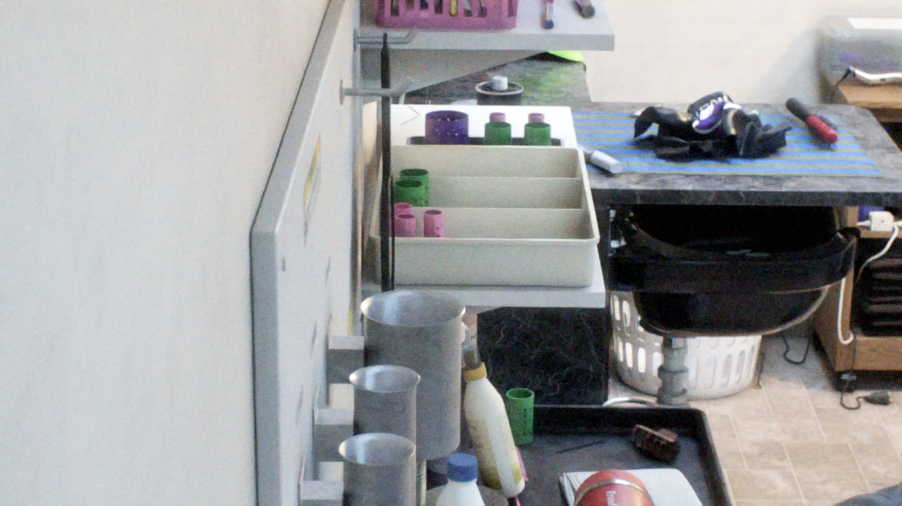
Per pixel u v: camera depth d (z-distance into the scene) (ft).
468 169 7.853
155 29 2.482
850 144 10.936
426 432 4.976
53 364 1.885
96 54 2.086
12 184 1.704
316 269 4.583
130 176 2.308
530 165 7.847
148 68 2.430
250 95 3.595
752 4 15.672
